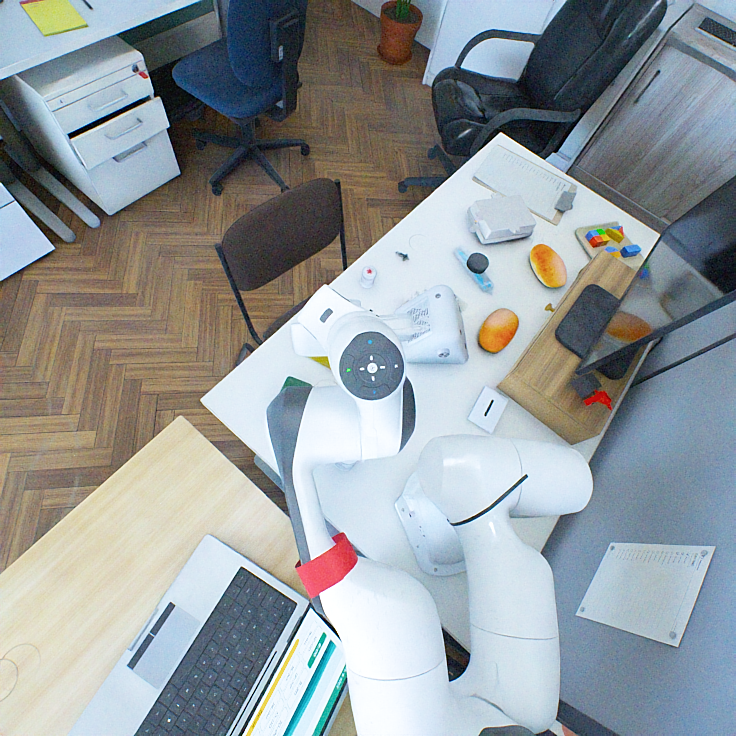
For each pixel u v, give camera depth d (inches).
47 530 55.09
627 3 56.03
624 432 38.98
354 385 16.28
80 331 67.31
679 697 17.96
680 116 79.07
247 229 42.09
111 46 62.11
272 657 28.37
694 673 18.13
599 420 36.02
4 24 53.41
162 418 63.24
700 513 24.18
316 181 44.95
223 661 27.90
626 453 36.01
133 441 61.28
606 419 36.15
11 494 56.29
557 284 45.63
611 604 24.99
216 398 36.50
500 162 54.84
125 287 71.75
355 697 16.11
